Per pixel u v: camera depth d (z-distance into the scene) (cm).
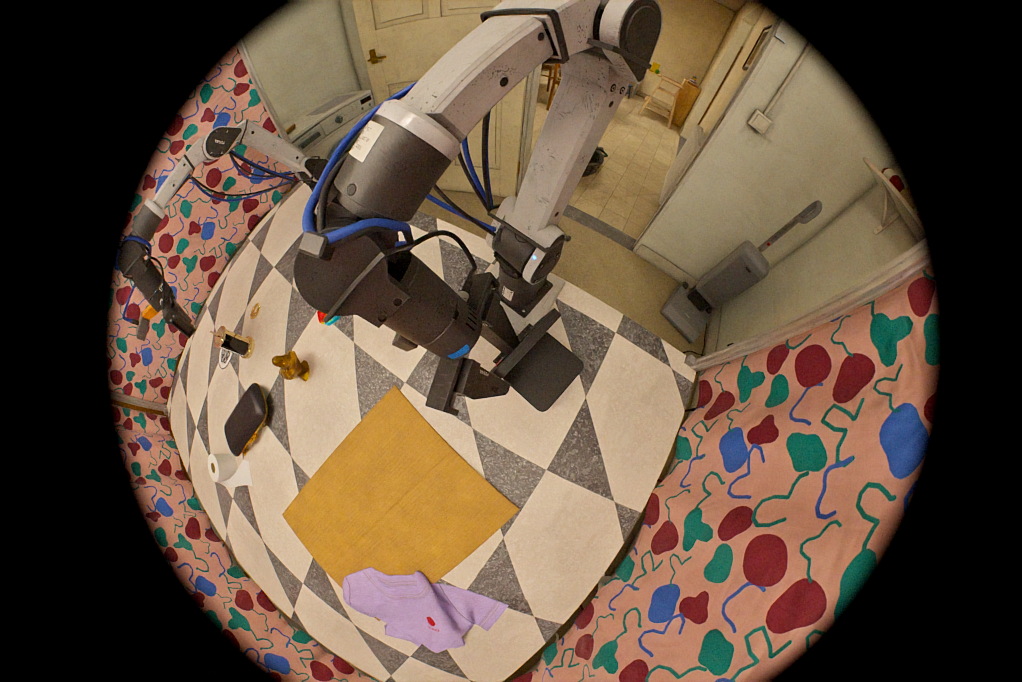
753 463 21.7
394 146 8.6
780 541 10.8
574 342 44.3
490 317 24.7
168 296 12.6
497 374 27.8
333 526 29.3
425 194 12.3
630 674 10.8
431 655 21.8
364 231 10.2
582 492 36.5
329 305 11.9
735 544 15.9
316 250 8.9
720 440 29.4
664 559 25.2
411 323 16.7
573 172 21.0
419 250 47.5
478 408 39.4
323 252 9.1
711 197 88.5
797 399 19.2
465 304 20.8
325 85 72.8
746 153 58.4
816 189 43.8
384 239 12.6
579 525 34.7
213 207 28.3
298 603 20.1
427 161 10.1
